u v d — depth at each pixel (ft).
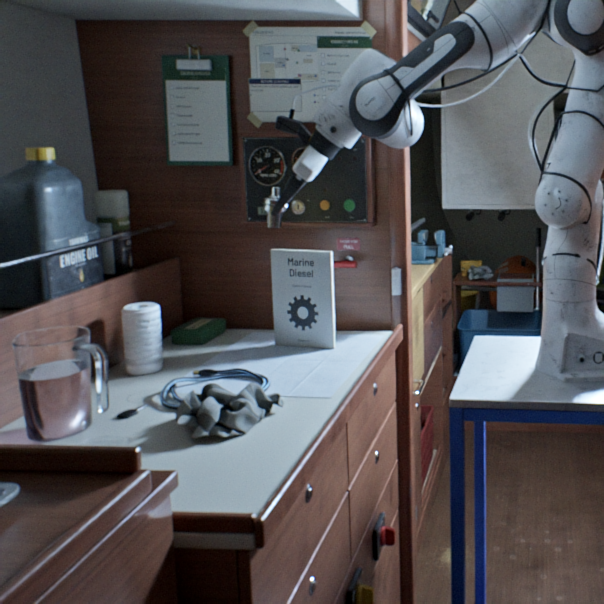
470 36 3.766
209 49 5.167
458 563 4.067
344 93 4.007
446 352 9.765
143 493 2.306
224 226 5.355
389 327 5.434
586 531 7.665
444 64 3.732
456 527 4.035
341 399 3.975
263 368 4.475
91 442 3.408
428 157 15.930
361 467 4.356
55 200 4.102
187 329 4.971
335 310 5.426
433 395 8.927
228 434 3.463
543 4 3.914
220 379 4.272
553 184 3.956
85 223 4.383
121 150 5.292
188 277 5.421
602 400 3.915
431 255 7.734
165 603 2.515
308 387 4.150
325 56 5.144
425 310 7.510
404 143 4.060
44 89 4.818
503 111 9.382
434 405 8.946
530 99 9.349
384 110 3.672
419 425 7.195
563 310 4.265
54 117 4.904
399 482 5.574
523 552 7.274
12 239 4.006
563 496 8.397
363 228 5.328
